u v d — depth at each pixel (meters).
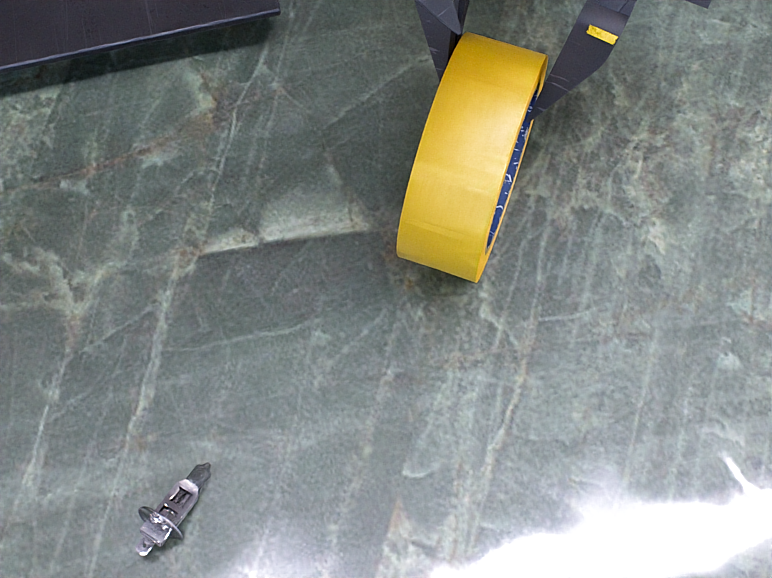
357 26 0.734
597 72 0.724
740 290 0.683
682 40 0.730
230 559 0.640
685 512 0.647
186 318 0.680
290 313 0.680
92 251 0.692
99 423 0.662
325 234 0.694
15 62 0.686
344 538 0.643
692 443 0.658
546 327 0.677
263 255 0.691
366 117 0.716
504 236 0.693
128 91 0.721
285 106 0.718
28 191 0.703
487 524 0.645
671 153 0.708
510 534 0.644
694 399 0.665
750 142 0.710
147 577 0.638
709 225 0.695
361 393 0.667
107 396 0.667
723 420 0.661
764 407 0.663
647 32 0.732
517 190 0.702
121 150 0.710
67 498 0.650
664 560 0.639
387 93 0.720
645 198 0.700
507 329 0.677
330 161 0.708
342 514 0.647
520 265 0.688
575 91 0.720
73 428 0.661
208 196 0.701
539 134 0.712
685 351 0.673
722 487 0.651
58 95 0.721
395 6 0.738
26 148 0.711
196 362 0.672
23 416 0.664
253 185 0.703
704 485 0.651
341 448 0.658
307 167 0.707
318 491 0.651
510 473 0.653
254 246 0.692
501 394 0.666
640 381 0.668
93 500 0.650
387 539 0.643
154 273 0.688
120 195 0.702
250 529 0.645
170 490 0.640
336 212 0.698
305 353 0.673
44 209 0.699
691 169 0.705
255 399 0.666
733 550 0.641
